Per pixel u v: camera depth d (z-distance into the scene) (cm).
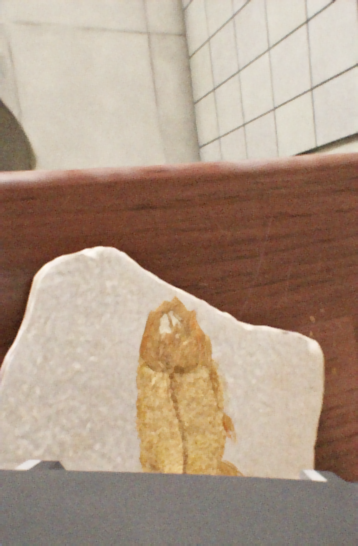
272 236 17.2
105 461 14.0
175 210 15.6
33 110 100.2
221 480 5.6
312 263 18.0
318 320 18.2
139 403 14.4
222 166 16.4
